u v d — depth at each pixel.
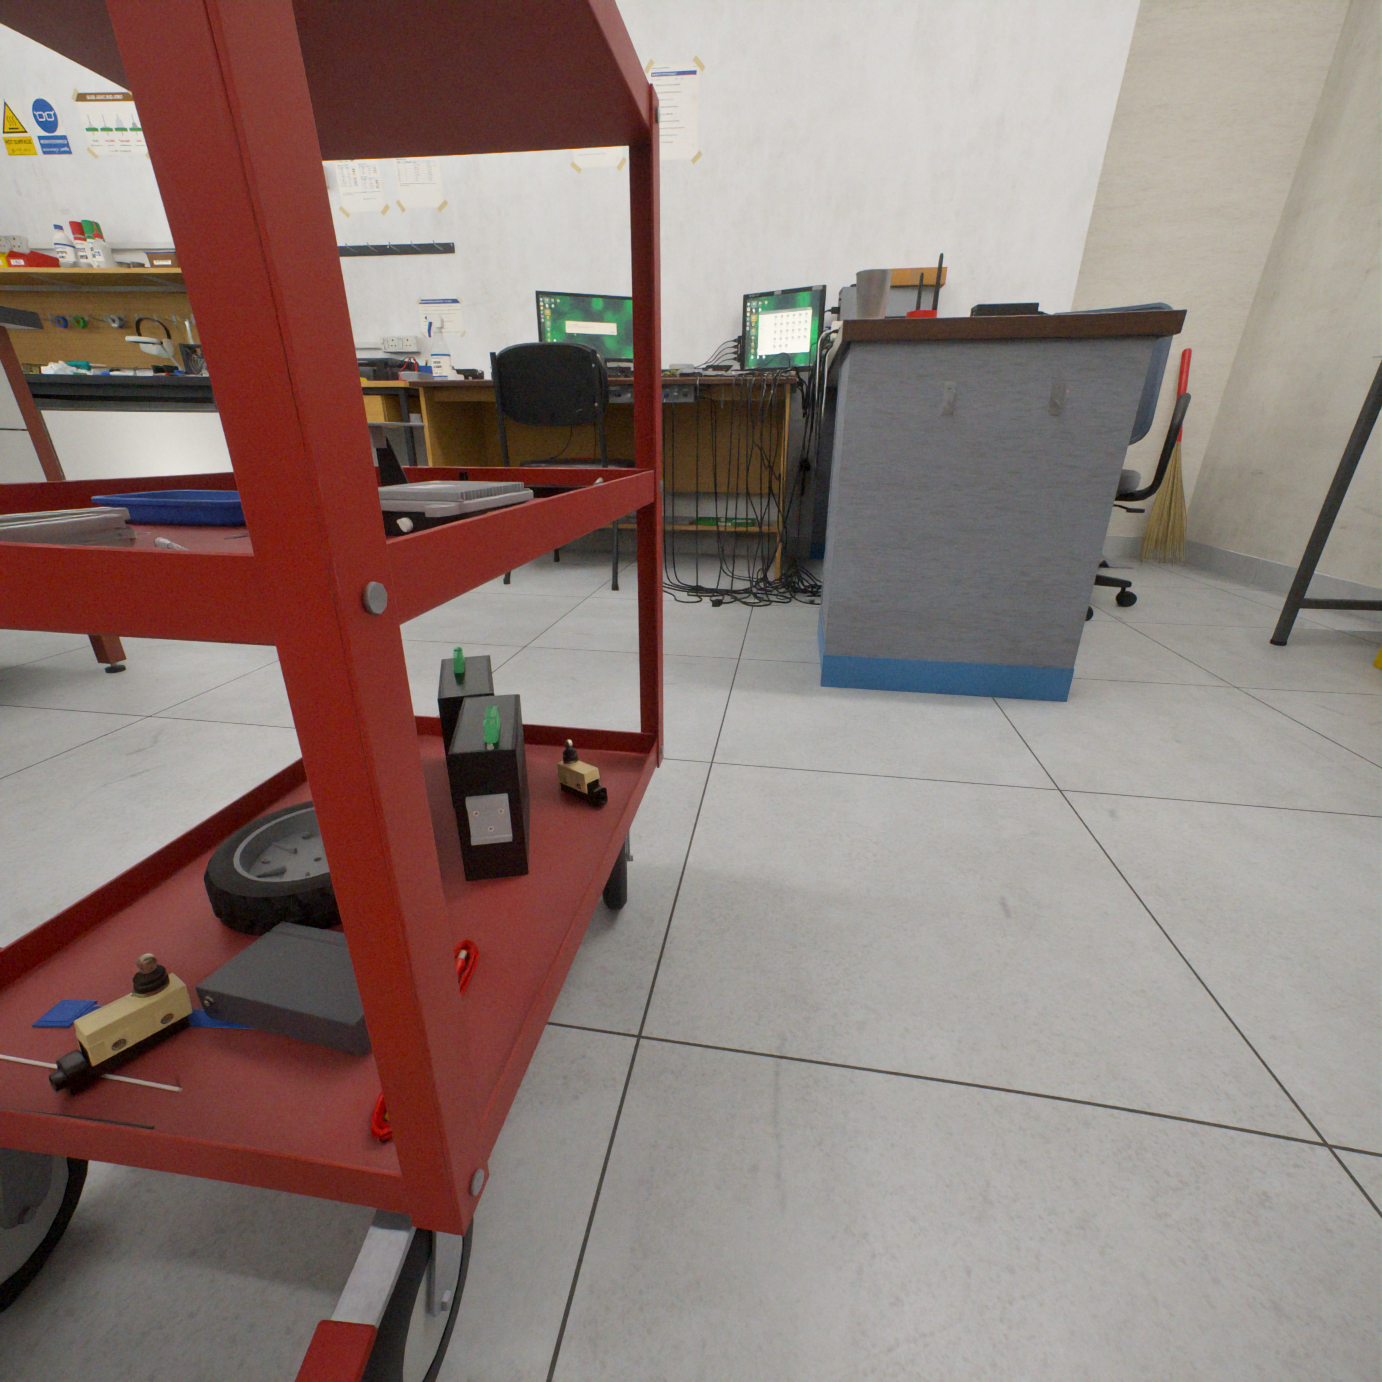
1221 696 1.518
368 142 0.624
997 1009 0.689
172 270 2.931
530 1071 0.620
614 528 2.482
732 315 2.855
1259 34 2.547
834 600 1.486
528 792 0.729
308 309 0.197
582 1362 0.430
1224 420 2.936
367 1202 0.358
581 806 0.742
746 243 2.748
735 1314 0.452
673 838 0.980
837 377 2.351
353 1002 0.438
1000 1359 0.434
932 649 1.490
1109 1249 0.491
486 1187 0.525
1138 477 2.059
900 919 0.817
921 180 2.577
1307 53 2.546
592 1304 0.457
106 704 1.445
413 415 0.701
